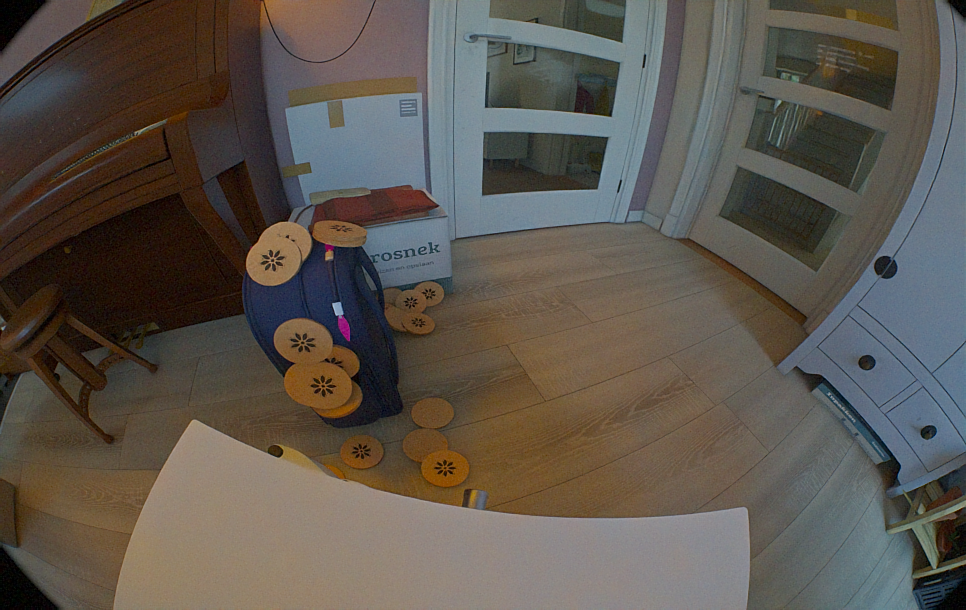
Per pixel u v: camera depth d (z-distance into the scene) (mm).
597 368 860
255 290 439
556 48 909
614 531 156
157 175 329
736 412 708
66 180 196
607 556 140
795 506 424
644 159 1480
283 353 460
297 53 626
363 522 157
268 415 660
